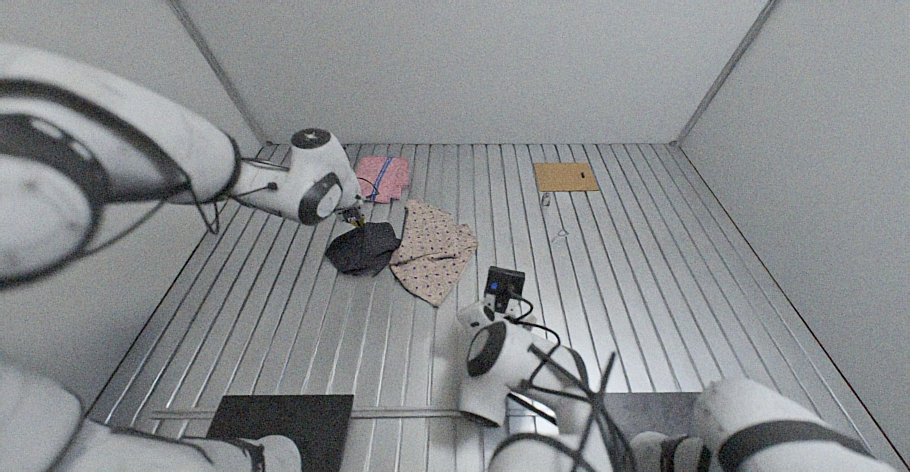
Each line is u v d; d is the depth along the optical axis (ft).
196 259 2.978
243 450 1.563
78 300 2.130
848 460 0.889
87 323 2.181
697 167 3.814
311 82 3.449
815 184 2.534
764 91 2.961
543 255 3.025
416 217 3.260
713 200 3.503
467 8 2.892
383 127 3.925
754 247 3.069
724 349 2.470
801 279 2.642
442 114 3.782
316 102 3.643
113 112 0.799
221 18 2.943
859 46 2.249
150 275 2.620
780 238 2.816
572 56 3.246
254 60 3.255
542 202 3.404
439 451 2.048
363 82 3.454
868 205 2.202
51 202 0.597
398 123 3.879
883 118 2.122
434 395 2.255
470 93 3.567
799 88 2.652
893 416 2.077
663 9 2.911
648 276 2.883
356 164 3.866
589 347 2.475
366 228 2.753
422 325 2.581
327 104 3.664
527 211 3.385
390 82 3.456
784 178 2.779
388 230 3.144
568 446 0.867
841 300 2.362
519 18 2.961
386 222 3.167
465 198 3.505
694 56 3.255
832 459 0.892
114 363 2.348
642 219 3.321
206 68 3.197
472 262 2.971
